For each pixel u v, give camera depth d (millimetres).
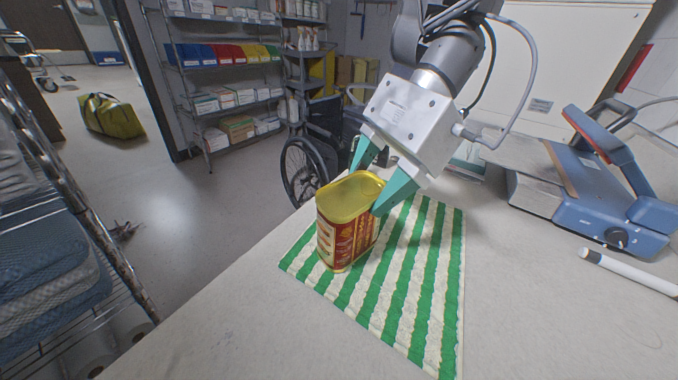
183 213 1657
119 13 1589
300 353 205
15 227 442
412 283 267
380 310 238
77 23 4950
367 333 223
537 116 694
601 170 464
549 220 398
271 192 1952
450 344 217
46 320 544
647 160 469
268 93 2440
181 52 1841
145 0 1669
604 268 319
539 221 393
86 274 577
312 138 1380
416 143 209
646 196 316
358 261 286
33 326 529
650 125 513
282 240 309
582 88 615
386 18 3461
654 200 308
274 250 294
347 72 3724
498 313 252
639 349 234
